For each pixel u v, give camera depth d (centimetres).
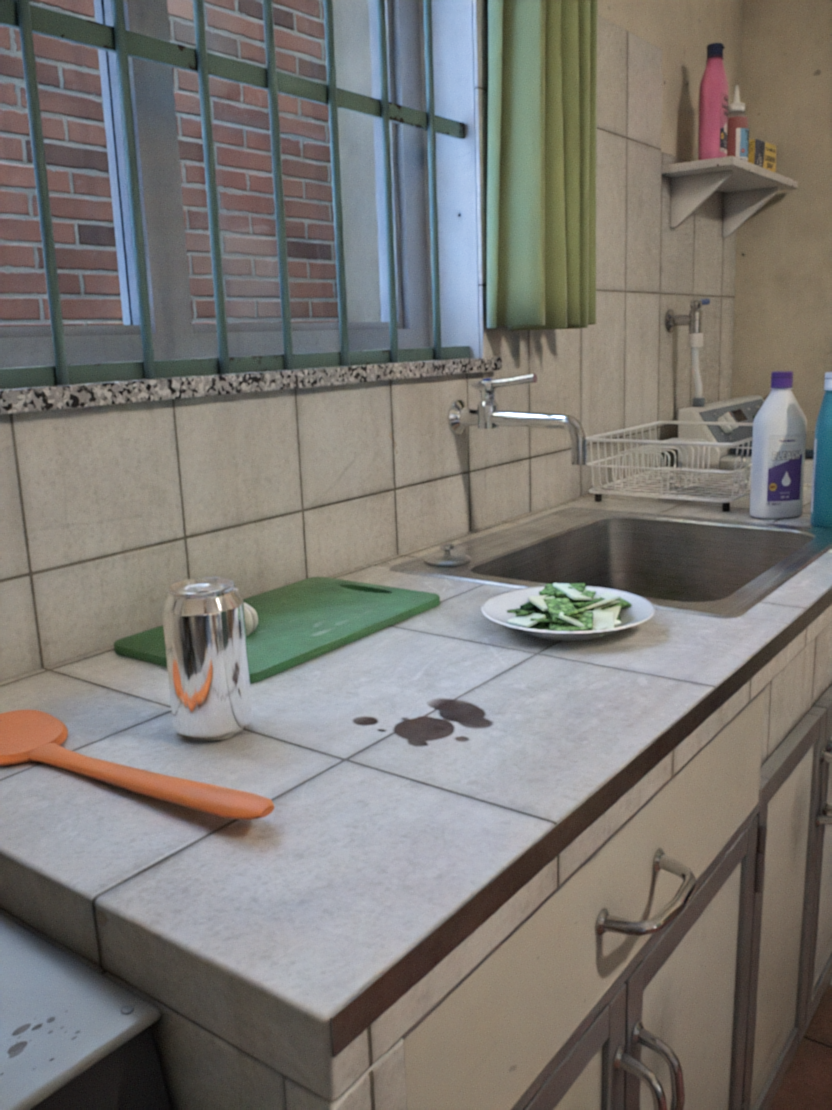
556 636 99.4
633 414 208.5
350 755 75.4
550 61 149.2
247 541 120.4
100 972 56.8
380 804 67.3
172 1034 54.5
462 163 154.0
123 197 115.8
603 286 190.9
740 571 157.9
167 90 116.4
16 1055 50.0
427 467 149.5
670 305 220.5
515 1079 65.9
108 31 100.0
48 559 98.2
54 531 98.4
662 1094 78.9
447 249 158.8
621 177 192.4
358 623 106.9
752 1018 115.9
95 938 57.5
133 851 62.0
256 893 56.8
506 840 61.8
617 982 78.9
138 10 111.9
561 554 157.2
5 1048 50.5
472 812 65.7
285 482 124.7
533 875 61.3
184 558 112.5
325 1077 46.8
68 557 100.0
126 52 100.8
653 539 166.3
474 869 58.6
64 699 89.7
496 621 102.0
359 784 70.4
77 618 101.7
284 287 123.1
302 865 59.7
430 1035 56.3
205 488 114.0
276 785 70.7
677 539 163.7
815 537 146.2
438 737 78.1
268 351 134.6
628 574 169.8
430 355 151.4
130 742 79.3
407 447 144.8
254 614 103.7
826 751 130.3
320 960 50.4
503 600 111.7
